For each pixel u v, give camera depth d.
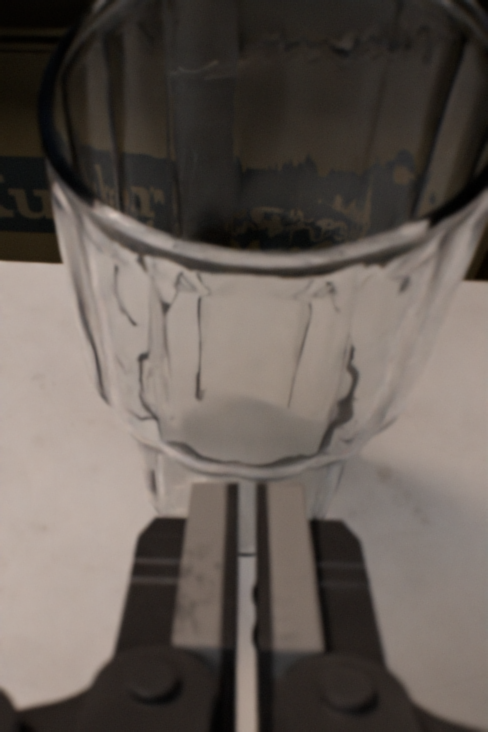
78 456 0.257
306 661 0.083
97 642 0.228
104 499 0.249
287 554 0.101
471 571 0.230
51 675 0.224
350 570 0.104
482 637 0.222
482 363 0.263
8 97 0.434
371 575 0.232
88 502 0.249
